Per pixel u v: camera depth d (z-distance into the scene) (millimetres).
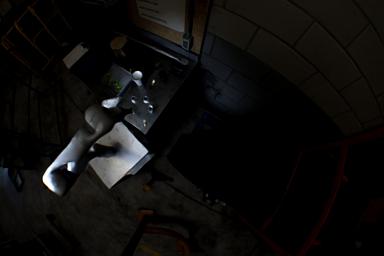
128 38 1225
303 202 613
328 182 533
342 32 234
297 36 436
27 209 1154
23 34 1327
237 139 1142
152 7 835
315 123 699
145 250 1153
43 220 1144
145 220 1214
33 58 1926
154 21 958
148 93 1012
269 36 551
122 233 1258
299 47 466
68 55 1199
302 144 994
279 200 551
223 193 561
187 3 668
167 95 1002
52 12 1632
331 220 246
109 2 870
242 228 1232
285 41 504
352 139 396
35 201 1276
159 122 1263
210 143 761
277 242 521
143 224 1114
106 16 1278
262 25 531
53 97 2028
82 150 370
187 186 1530
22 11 2103
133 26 1177
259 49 657
